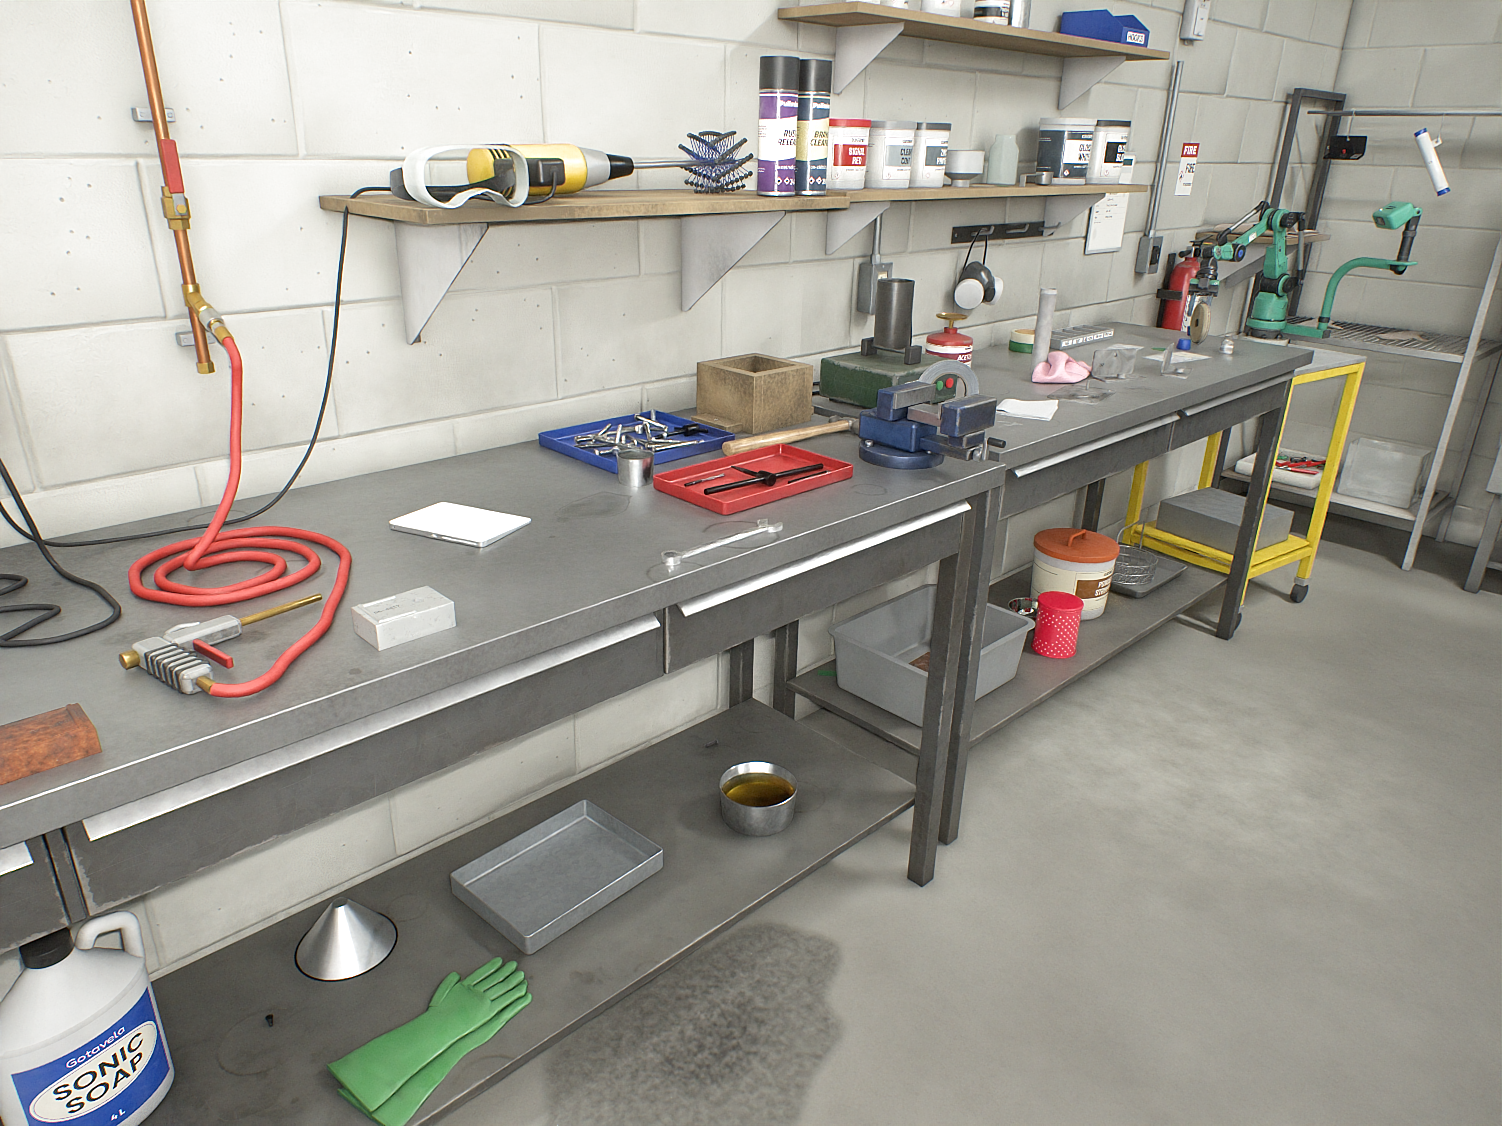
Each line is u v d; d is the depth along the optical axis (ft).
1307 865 7.150
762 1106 5.269
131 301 4.392
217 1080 4.581
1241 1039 5.736
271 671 3.286
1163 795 7.886
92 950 4.180
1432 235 12.537
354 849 6.015
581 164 5.016
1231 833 7.466
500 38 5.182
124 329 4.407
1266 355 9.036
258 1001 5.001
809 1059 5.545
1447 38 11.943
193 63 4.295
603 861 6.008
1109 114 9.403
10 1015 3.934
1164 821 7.581
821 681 8.089
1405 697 9.397
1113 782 8.032
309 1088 4.554
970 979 6.103
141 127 4.235
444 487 5.172
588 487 5.223
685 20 5.921
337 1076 4.555
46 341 4.223
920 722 7.457
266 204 4.653
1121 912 6.668
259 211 4.641
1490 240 12.138
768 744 7.229
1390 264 9.247
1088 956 6.298
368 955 5.221
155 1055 4.400
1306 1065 5.583
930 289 8.297
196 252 4.512
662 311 6.435
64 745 2.850
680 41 5.945
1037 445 6.262
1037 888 6.865
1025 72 8.328
